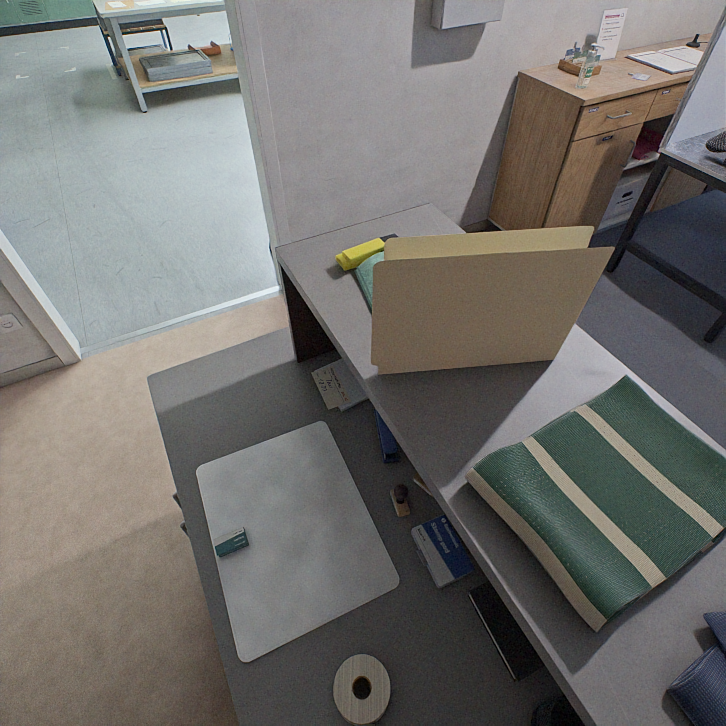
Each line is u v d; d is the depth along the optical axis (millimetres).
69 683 1372
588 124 2154
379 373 739
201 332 2360
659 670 477
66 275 2672
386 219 1052
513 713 739
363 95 2020
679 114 2048
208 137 3933
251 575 875
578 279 611
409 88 2100
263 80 1780
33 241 2901
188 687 1366
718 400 2073
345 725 729
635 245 2493
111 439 1935
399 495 916
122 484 1799
